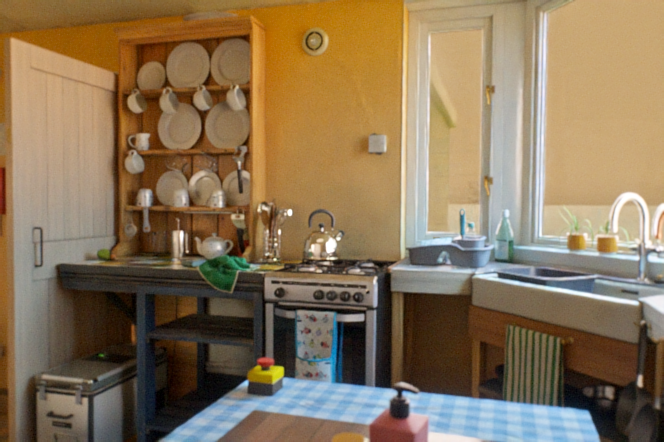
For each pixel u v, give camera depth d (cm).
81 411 254.3
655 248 212.0
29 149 260.8
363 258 295.5
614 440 186.1
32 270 264.0
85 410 253.7
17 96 253.8
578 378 247.2
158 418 275.1
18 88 254.3
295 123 304.0
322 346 235.2
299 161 304.0
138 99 316.0
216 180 315.3
